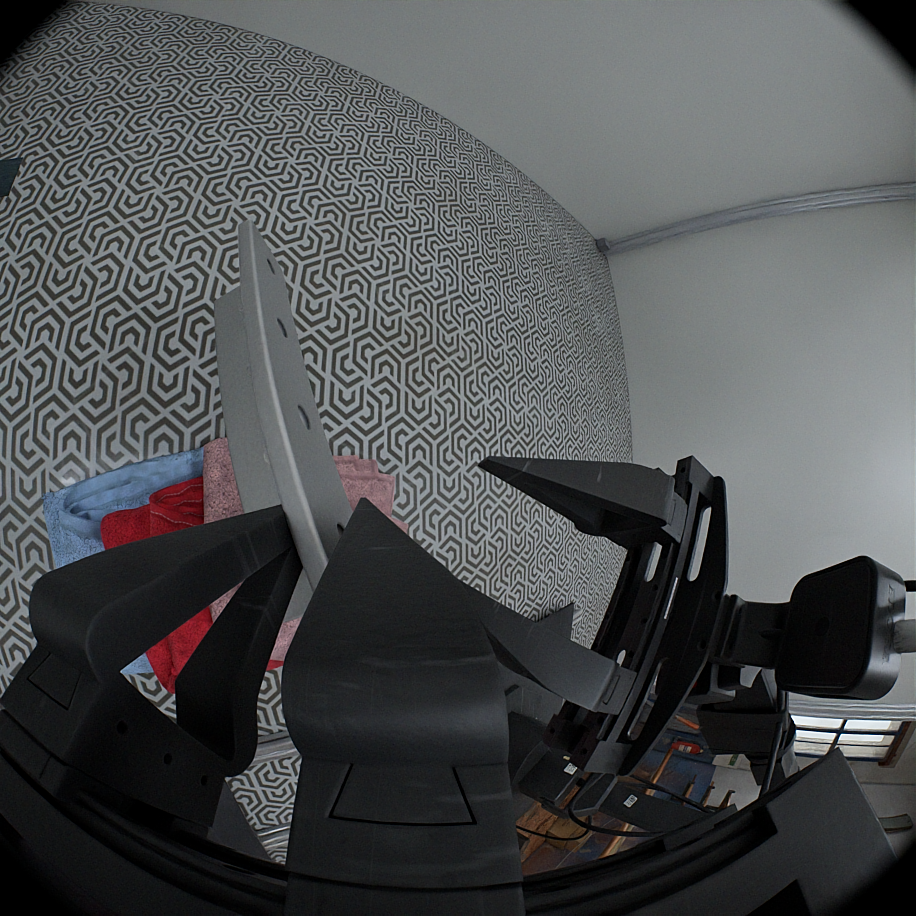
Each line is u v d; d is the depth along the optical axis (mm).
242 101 199
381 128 332
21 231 82
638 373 784
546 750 349
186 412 216
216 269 224
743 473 586
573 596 586
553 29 214
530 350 515
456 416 407
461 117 416
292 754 221
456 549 399
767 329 524
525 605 486
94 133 99
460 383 413
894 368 289
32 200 79
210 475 185
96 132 101
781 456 517
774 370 522
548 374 545
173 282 198
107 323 162
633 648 116
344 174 302
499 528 450
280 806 210
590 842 2003
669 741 3224
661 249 699
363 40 235
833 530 410
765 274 504
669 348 717
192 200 195
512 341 486
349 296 316
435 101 377
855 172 209
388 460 344
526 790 301
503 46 257
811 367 452
